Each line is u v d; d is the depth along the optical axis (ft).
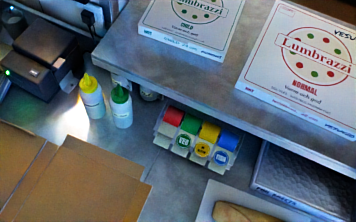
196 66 2.986
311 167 3.056
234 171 3.125
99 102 3.014
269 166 3.028
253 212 2.777
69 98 3.348
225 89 2.896
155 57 2.997
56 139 3.135
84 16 3.053
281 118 2.804
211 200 2.942
